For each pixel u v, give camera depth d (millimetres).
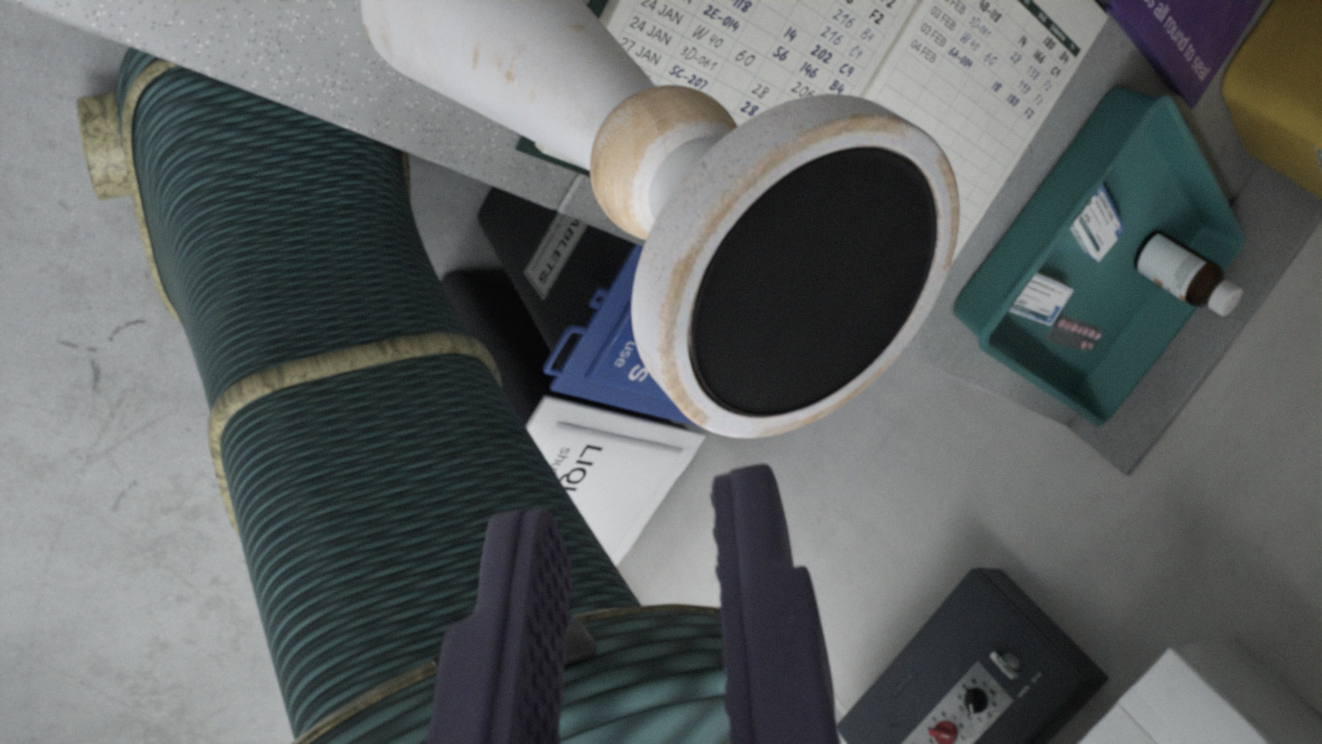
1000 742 1032
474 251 1652
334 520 667
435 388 801
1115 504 1080
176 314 1138
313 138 1021
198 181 960
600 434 1361
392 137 494
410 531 665
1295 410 944
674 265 217
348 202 995
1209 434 1012
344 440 736
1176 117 757
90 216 1275
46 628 1644
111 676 1795
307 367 794
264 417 756
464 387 811
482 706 134
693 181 218
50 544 1548
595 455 1378
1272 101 807
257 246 927
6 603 1567
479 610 150
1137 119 743
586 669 352
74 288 1322
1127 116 751
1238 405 993
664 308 222
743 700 124
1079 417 1116
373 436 743
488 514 686
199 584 1775
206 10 407
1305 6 795
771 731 118
